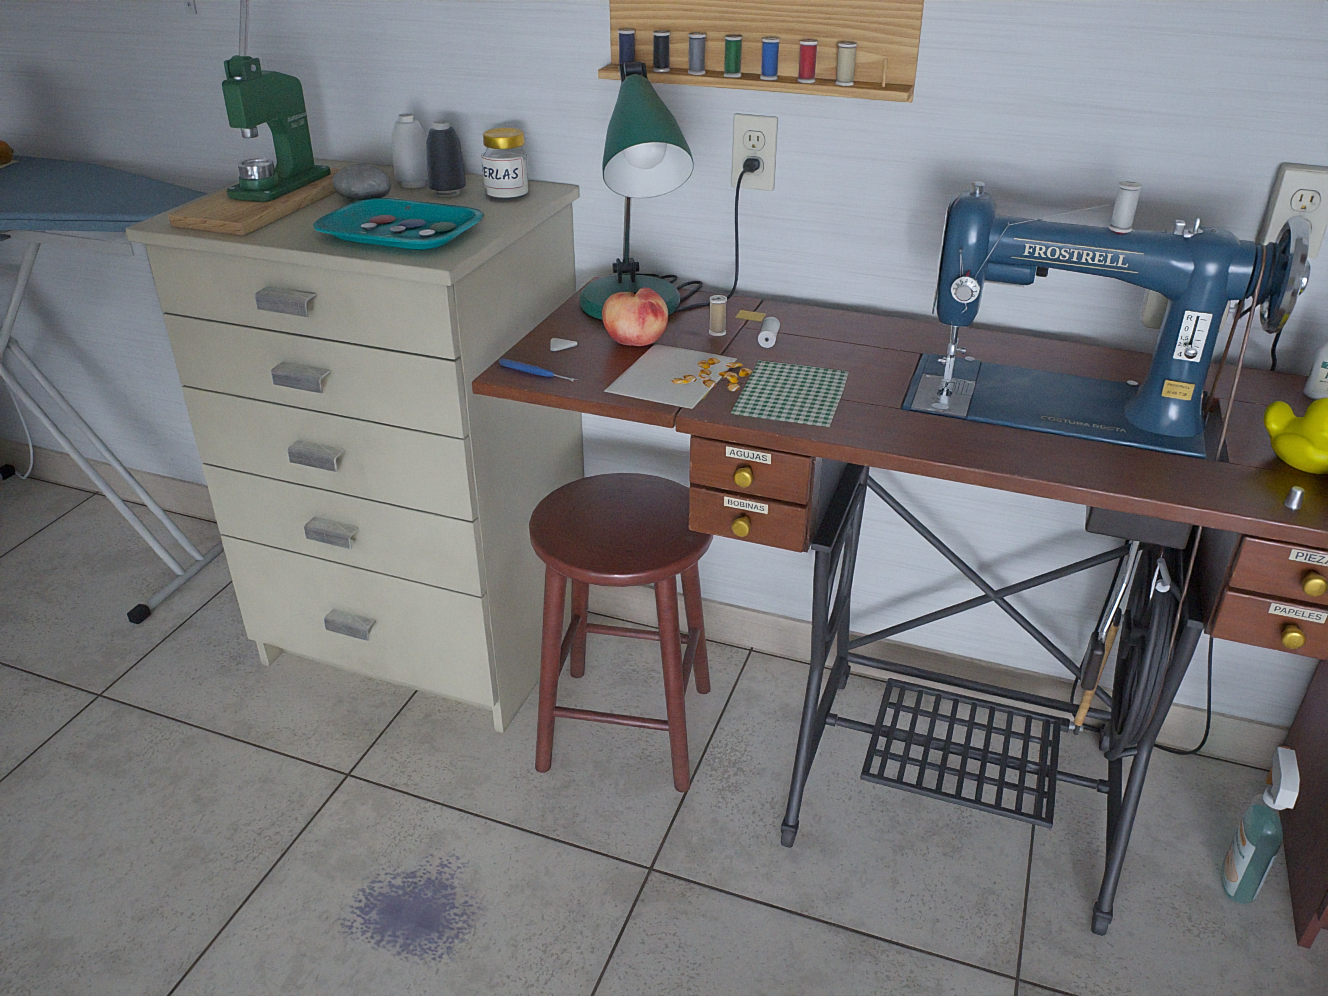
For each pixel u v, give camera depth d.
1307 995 1.506
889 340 1.594
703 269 1.795
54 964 1.556
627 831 1.771
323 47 1.835
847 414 1.395
